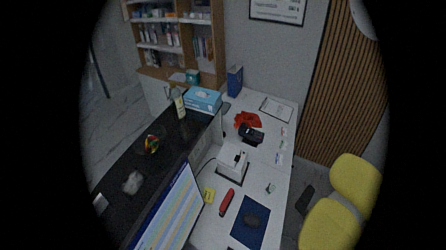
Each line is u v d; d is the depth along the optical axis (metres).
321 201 1.023
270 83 1.588
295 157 1.919
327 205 1.002
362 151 1.432
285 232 1.385
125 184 0.559
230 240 0.737
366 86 1.136
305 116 1.570
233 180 0.954
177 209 0.543
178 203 0.545
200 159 1.047
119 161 0.633
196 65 1.852
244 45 1.513
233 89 1.535
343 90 1.256
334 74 1.233
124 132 2.314
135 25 1.817
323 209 0.993
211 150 1.132
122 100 2.948
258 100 1.565
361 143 1.392
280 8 1.190
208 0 1.404
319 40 1.176
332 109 1.390
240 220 0.801
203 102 0.824
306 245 0.873
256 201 0.871
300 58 1.324
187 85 1.665
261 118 1.373
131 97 3.014
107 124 2.445
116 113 2.655
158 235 0.459
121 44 2.797
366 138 1.346
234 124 1.321
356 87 1.191
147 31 1.795
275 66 1.472
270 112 1.421
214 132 1.104
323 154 1.691
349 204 0.981
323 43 1.162
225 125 1.314
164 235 0.487
